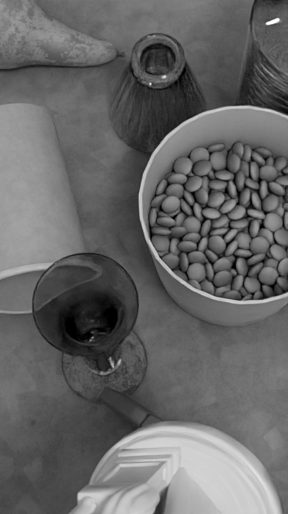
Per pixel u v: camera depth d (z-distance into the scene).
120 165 0.804
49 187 0.728
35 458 0.746
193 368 0.761
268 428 0.749
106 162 0.804
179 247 0.699
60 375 0.761
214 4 0.839
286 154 0.716
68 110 0.816
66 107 0.817
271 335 0.767
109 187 0.799
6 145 0.736
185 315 0.772
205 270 0.698
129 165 0.804
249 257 0.710
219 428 0.749
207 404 0.754
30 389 0.759
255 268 0.692
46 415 0.754
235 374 0.760
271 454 0.744
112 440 0.748
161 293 0.776
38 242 0.703
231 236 0.698
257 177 0.713
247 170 0.714
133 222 0.791
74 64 0.811
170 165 0.711
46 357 0.765
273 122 0.685
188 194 0.707
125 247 0.786
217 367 0.761
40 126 0.751
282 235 0.701
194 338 0.767
